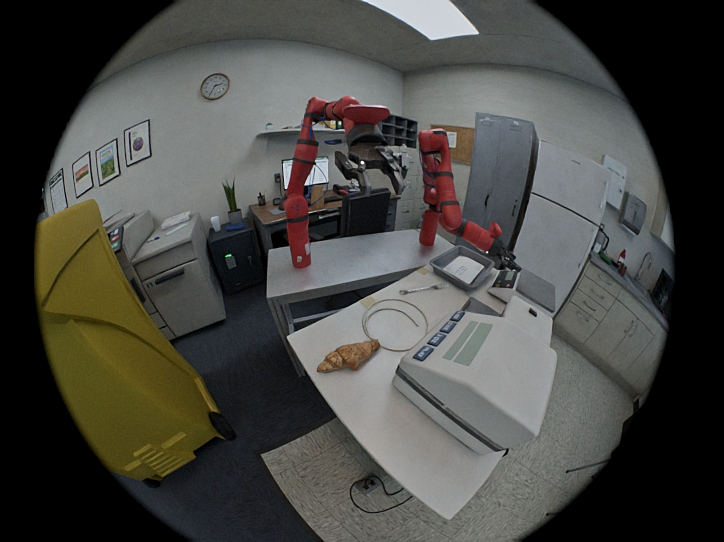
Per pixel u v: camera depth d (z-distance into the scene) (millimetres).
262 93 1295
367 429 297
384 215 1366
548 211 972
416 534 237
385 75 1868
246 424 772
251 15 447
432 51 1174
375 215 1289
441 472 199
